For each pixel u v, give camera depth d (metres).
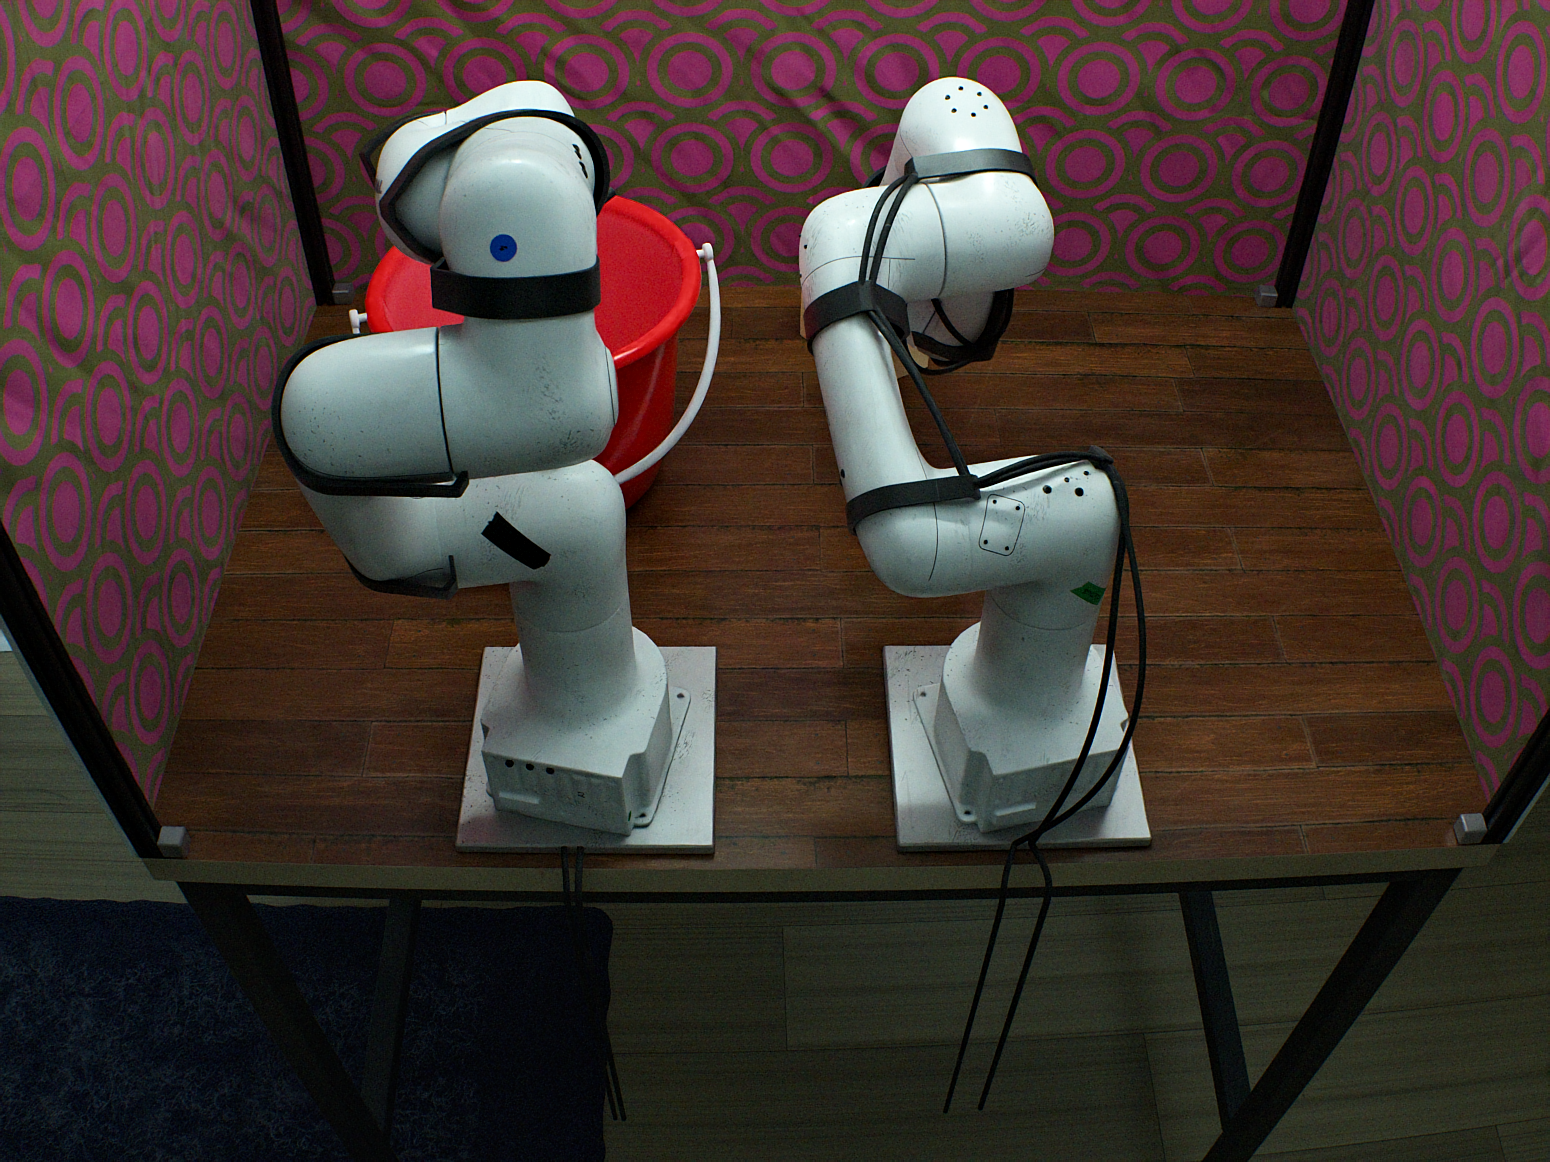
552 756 1.004
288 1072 1.813
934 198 0.929
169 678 1.105
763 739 1.124
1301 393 1.425
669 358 1.192
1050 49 1.317
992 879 1.065
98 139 0.941
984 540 0.884
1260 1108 1.476
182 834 1.030
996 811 1.035
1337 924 1.996
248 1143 1.741
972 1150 1.774
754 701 1.149
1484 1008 1.897
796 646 1.188
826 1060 1.859
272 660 1.168
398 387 0.686
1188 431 1.379
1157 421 1.388
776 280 1.517
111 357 0.986
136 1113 1.758
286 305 1.394
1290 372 1.448
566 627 0.947
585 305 0.686
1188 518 1.298
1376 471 1.312
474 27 1.287
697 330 1.469
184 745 1.106
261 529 1.270
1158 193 1.438
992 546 0.886
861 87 1.348
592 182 0.794
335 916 1.978
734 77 1.337
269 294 1.340
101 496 0.976
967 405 1.397
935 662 1.164
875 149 1.400
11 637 0.843
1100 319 1.497
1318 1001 1.330
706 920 1.999
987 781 1.016
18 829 2.057
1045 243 0.942
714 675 1.151
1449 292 1.144
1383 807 1.084
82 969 1.898
